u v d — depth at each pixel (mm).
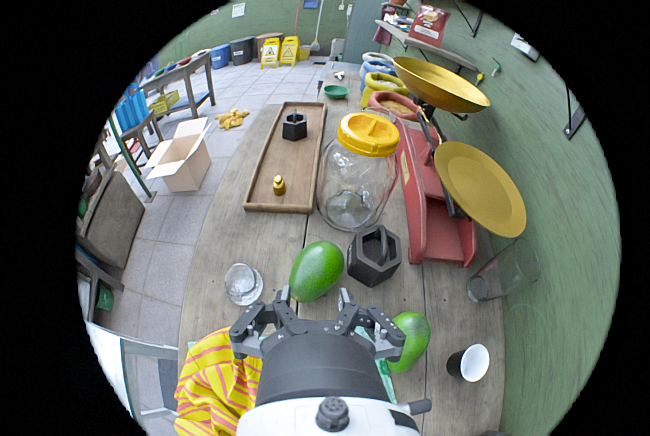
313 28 2427
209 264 338
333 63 1677
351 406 66
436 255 388
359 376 94
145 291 992
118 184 808
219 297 318
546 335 248
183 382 236
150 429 542
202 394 214
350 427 56
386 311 354
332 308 344
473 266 419
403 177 461
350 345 117
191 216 1282
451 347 340
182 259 1147
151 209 1242
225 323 302
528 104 273
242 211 391
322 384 82
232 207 392
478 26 308
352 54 1941
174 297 1037
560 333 215
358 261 322
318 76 2464
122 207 907
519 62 239
